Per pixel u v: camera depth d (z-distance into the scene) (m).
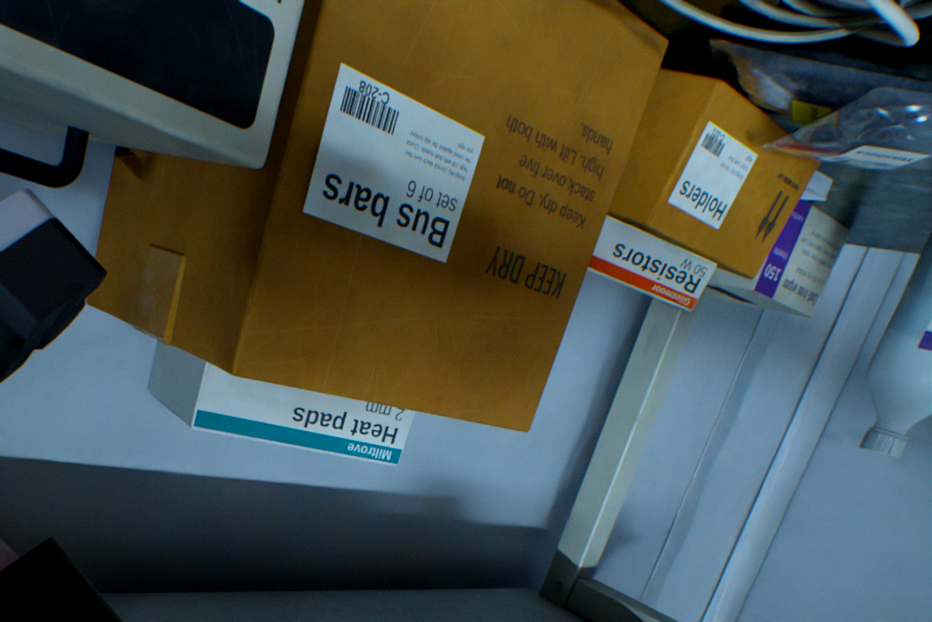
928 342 0.696
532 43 0.447
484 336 0.512
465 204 0.462
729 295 0.922
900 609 1.340
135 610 0.704
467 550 1.041
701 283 0.598
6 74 0.294
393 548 0.958
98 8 0.290
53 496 0.685
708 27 0.472
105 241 0.546
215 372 0.499
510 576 1.119
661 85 0.521
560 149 0.487
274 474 0.812
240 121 0.341
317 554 0.890
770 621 1.485
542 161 0.482
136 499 0.732
